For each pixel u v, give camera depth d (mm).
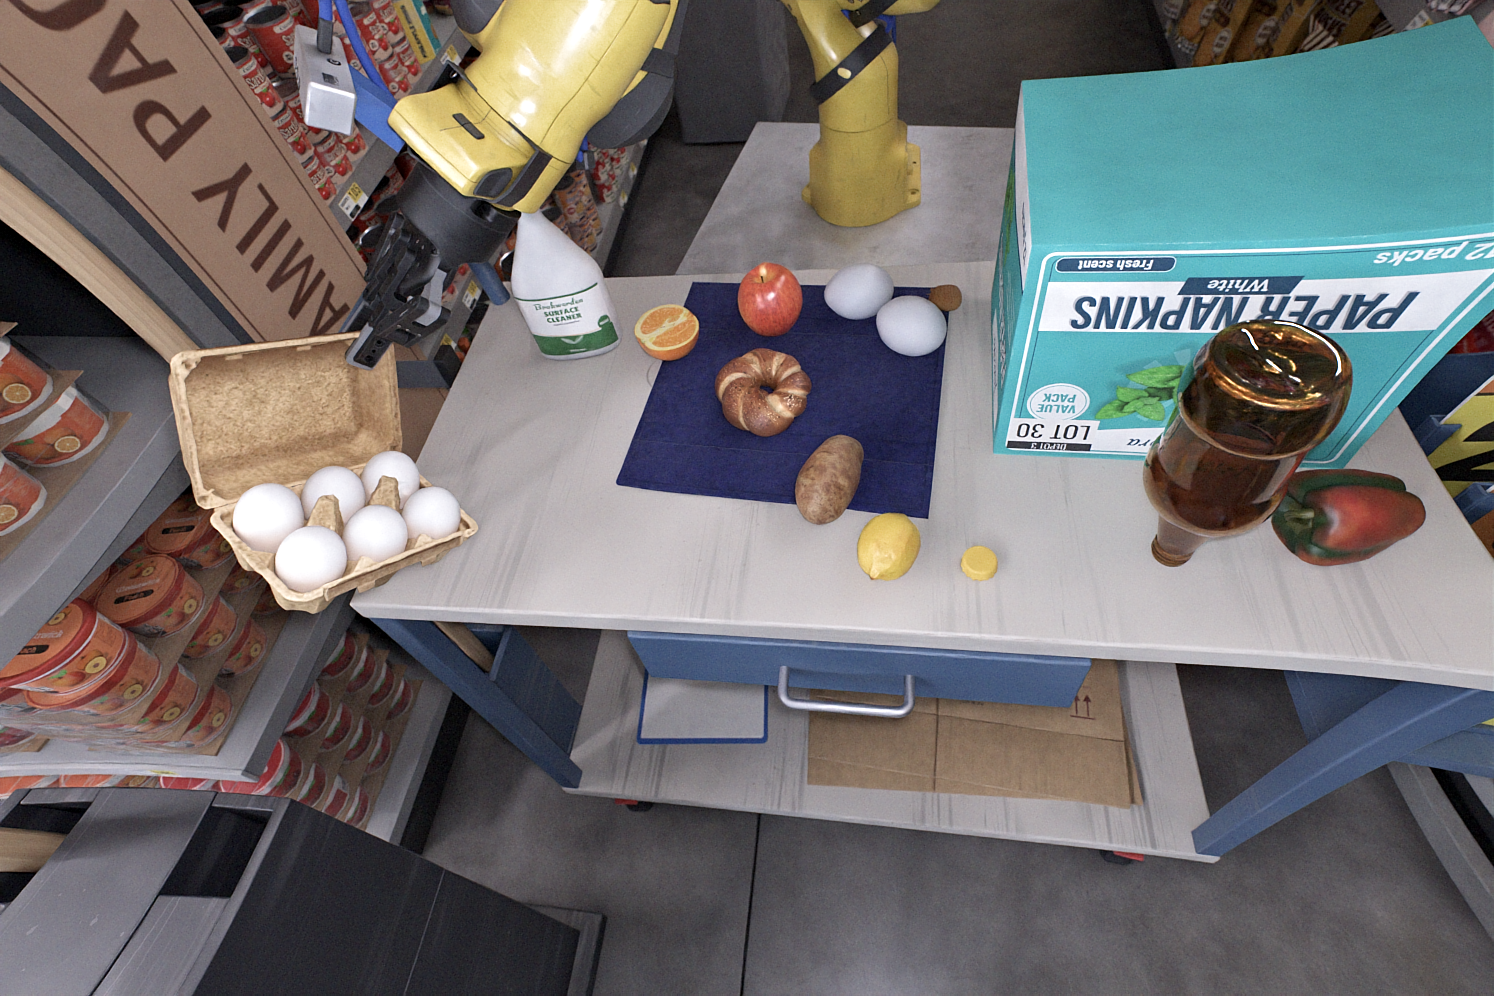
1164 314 605
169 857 661
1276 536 676
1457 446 743
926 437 794
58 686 897
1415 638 612
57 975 628
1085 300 608
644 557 765
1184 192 586
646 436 856
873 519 699
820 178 1165
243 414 569
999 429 744
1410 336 586
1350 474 630
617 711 1371
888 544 674
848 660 728
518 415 913
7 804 718
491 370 969
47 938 645
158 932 630
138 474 897
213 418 552
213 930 621
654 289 1016
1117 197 595
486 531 816
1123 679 1270
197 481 521
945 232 1131
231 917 624
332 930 729
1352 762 768
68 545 830
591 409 901
